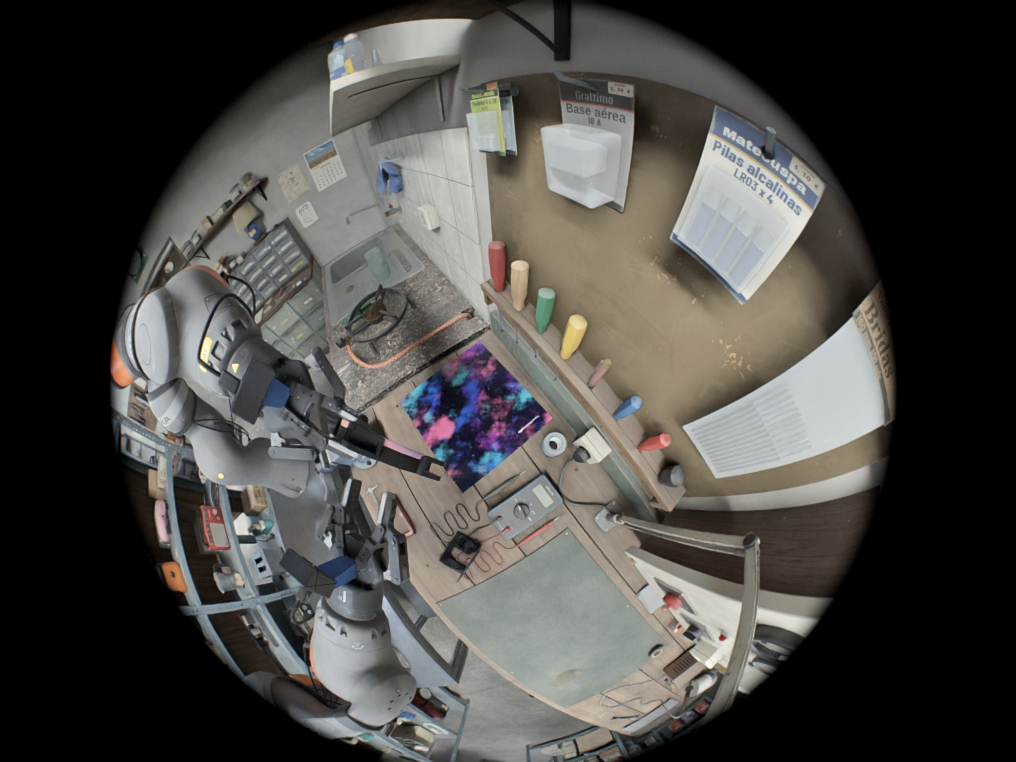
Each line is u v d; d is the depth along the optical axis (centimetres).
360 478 54.6
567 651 31.4
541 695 21.9
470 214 40.4
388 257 99.0
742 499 17.0
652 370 24.6
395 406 63.4
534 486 50.3
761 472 12.6
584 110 8.1
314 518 51.7
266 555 52.8
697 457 22.7
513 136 15.1
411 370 70.3
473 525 50.0
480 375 66.4
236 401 7.6
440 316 78.8
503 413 61.6
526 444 58.2
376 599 15.1
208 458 19.8
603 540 46.6
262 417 14.2
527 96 10.5
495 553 46.9
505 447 57.9
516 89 10.0
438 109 20.5
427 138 29.5
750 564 7.3
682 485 27.4
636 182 12.1
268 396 12.7
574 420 54.8
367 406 68.0
